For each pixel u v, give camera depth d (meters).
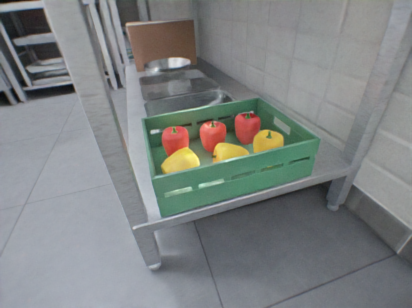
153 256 0.568
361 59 0.590
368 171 0.644
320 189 0.822
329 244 0.640
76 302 0.550
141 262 0.628
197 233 0.697
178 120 0.706
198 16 1.830
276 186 0.568
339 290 0.540
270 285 0.559
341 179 0.661
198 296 0.547
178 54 1.599
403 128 0.529
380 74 0.488
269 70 1.018
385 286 0.540
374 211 0.646
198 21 1.857
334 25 0.645
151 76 1.139
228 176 0.494
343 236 0.659
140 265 0.621
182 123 0.716
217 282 0.572
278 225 0.704
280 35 0.888
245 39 1.166
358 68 0.604
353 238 0.651
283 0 0.826
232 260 0.618
